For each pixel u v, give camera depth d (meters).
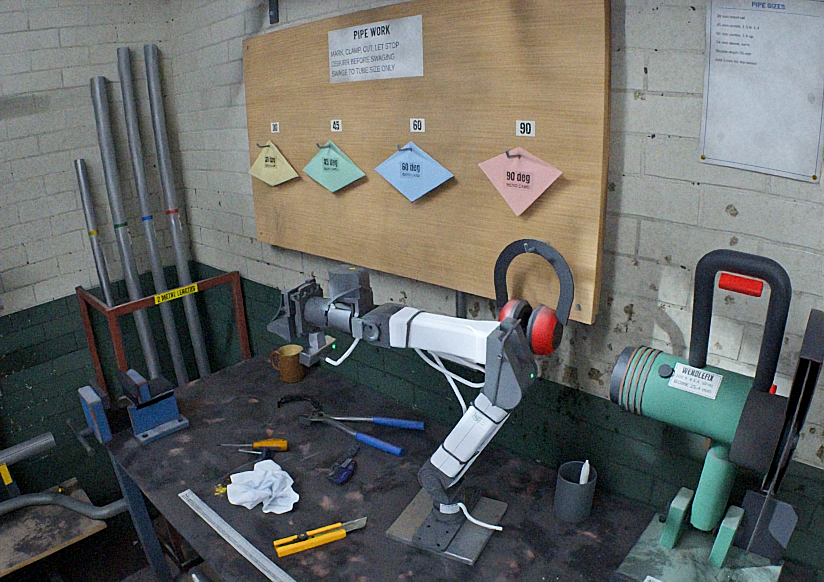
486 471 1.259
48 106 1.634
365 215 1.343
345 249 1.431
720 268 0.670
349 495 1.191
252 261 1.898
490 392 0.893
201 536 1.057
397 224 1.280
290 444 1.379
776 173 0.760
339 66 1.253
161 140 1.922
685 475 1.026
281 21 1.444
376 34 1.148
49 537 1.620
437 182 1.133
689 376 0.778
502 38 0.953
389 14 1.107
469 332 0.898
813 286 0.769
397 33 1.109
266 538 1.060
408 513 1.111
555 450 1.242
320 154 1.354
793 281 0.791
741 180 0.807
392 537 1.057
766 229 0.801
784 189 0.761
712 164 0.833
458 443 0.987
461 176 1.117
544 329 0.990
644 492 1.105
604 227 1.003
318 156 1.362
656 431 1.050
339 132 1.320
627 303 1.021
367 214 1.338
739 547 0.888
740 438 0.684
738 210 0.826
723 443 0.780
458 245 1.177
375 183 1.289
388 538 1.063
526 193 1.000
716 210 0.853
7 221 1.629
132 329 2.099
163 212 2.087
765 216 0.796
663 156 0.889
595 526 1.062
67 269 1.842
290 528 1.090
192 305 2.124
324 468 1.285
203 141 1.915
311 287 1.068
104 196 1.886
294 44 1.337
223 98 1.750
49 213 1.741
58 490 1.866
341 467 1.258
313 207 1.472
